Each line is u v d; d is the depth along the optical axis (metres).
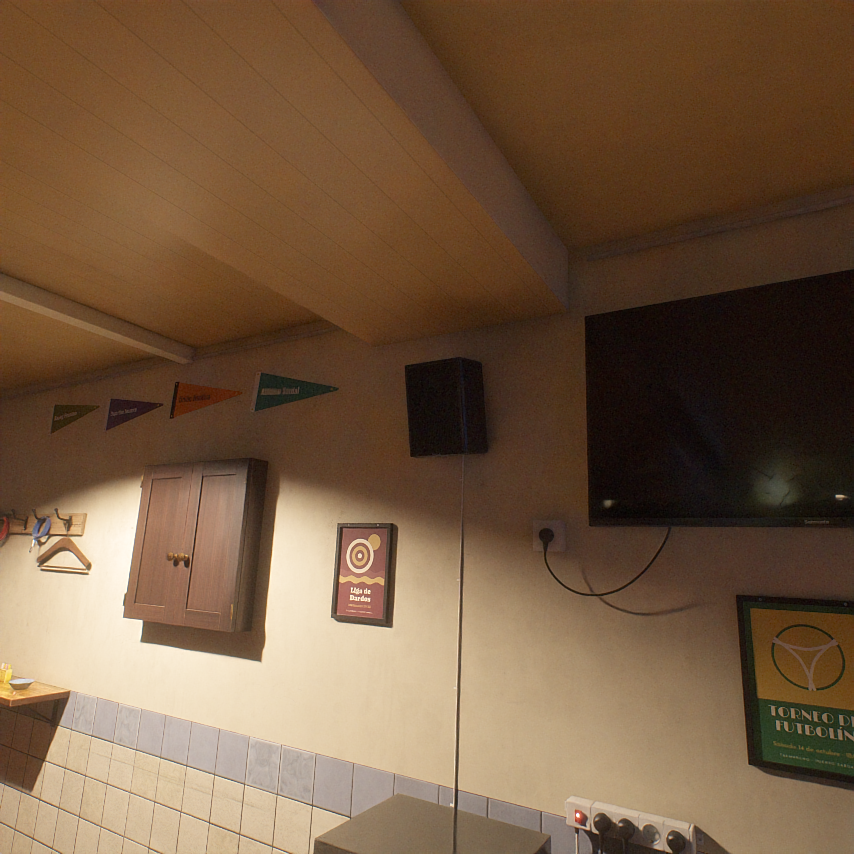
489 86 1.211
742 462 1.357
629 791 1.429
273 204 1.300
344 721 1.871
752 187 1.490
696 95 1.212
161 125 1.075
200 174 1.208
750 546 1.409
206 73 0.955
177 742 2.216
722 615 1.408
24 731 2.716
